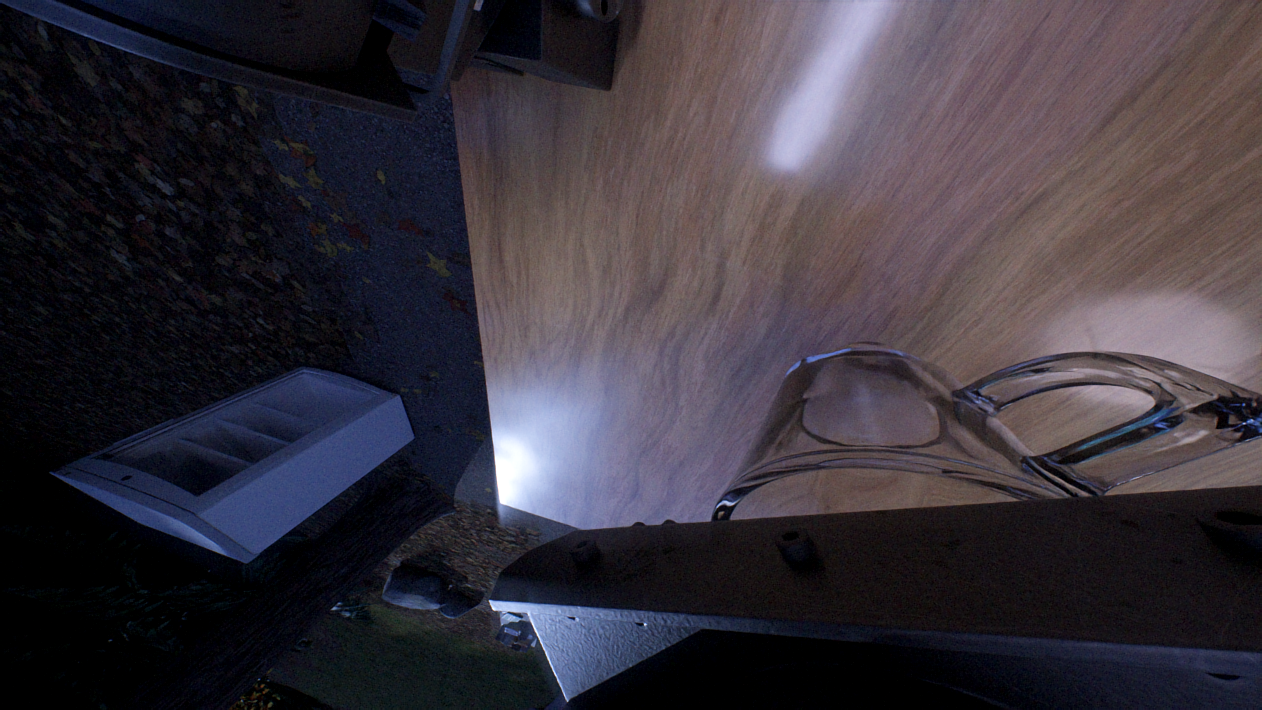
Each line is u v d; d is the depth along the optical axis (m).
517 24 0.130
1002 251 0.191
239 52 0.072
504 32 0.132
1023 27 0.142
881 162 0.180
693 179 0.207
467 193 0.248
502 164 0.229
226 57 0.072
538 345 0.325
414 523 2.652
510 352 0.341
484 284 0.296
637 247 0.242
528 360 0.342
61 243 1.827
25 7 0.057
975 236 0.190
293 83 0.080
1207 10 0.129
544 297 0.289
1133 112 0.149
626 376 0.322
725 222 0.217
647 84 0.184
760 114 0.180
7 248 1.996
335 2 0.074
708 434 0.344
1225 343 0.192
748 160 0.194
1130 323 0.197
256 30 0.070
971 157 0.170
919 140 0.171
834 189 0.192
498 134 0.218
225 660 1.829
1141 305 0.191
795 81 0.169
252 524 1.451
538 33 0.130
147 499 1.204
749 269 0.232
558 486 0.490
